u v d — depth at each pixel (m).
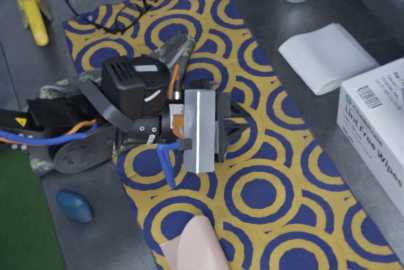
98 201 0.862
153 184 0.865
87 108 0.748
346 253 0.771
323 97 0.918
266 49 0.988
